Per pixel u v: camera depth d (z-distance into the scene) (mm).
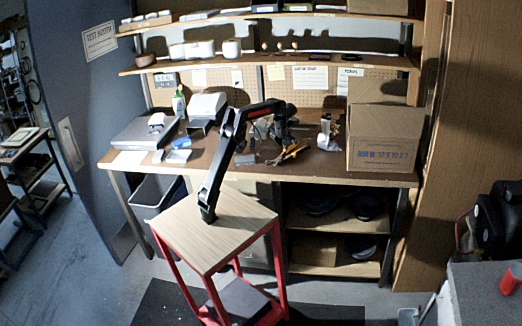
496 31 951
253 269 2098
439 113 1200
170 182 2189
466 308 830
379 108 1260
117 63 1795
